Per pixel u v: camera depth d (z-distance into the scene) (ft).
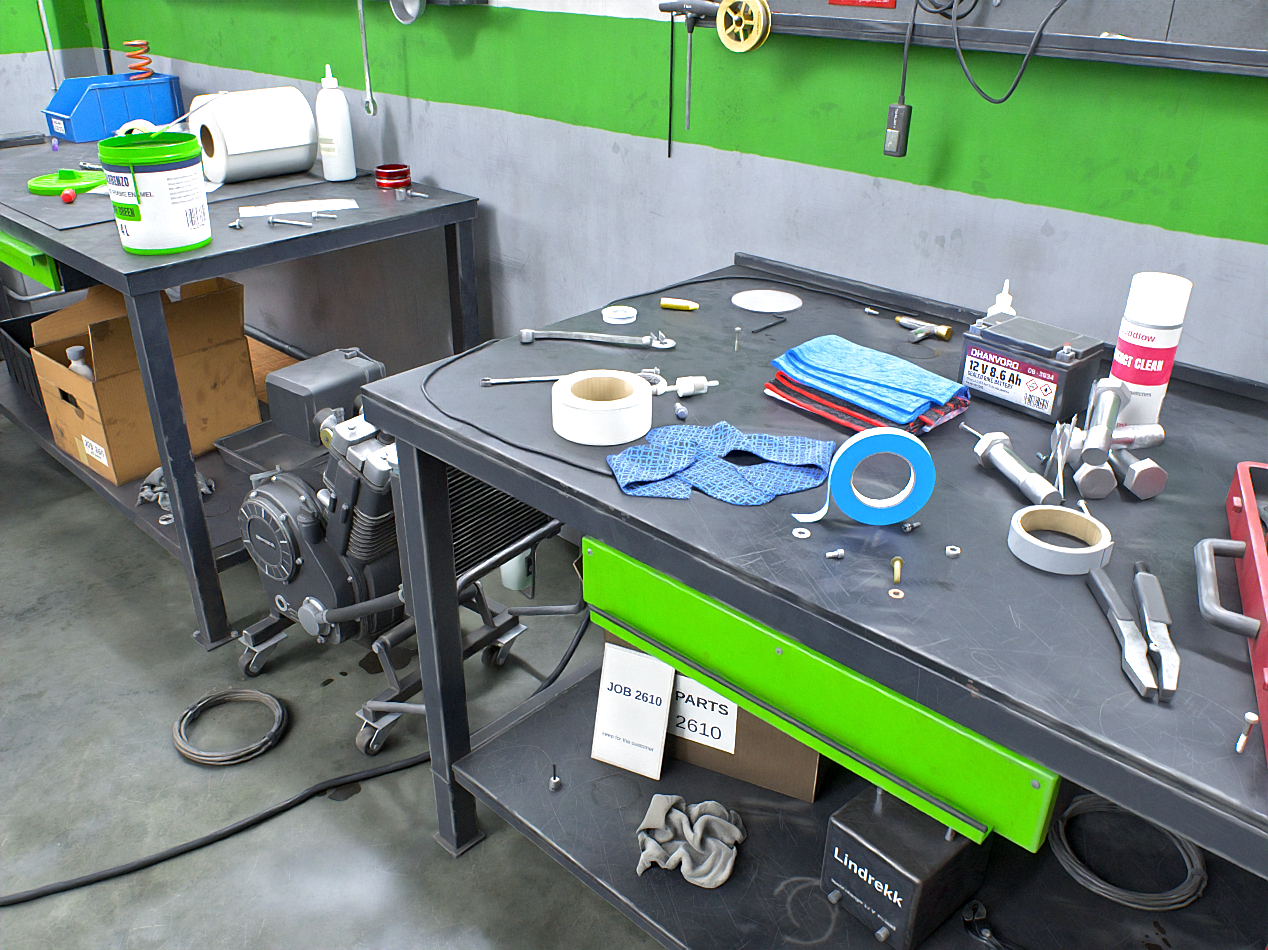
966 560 3.330
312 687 6.994
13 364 9.768
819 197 5.906
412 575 4.993
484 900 5.462
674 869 4.838
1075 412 4.330
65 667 7.149
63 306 12.666
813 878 4.795
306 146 8.252
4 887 5.482
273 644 7.005
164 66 10.877
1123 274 4.889
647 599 3.654
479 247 8.207
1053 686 2.772
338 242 7.053
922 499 3.467
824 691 3.201
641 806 5.189
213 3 9.764
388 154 8.630
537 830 5.044
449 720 5.330
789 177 5.999
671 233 6.770
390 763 6.290
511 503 6.045
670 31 6.229
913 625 3.015
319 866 5.648
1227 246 4.538
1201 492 3.748
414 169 8.452
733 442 3.964
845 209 5.815
